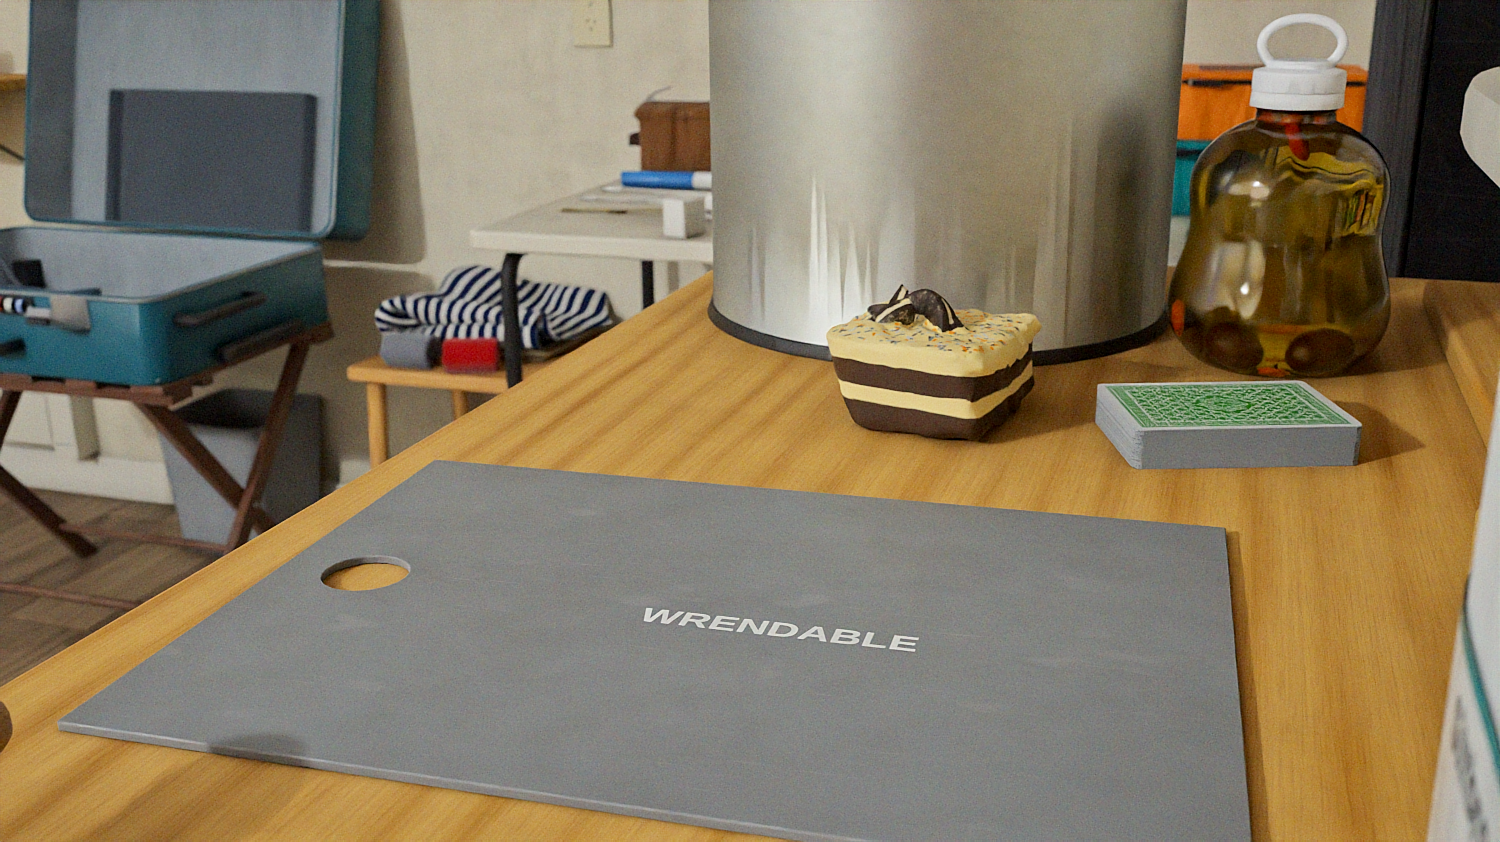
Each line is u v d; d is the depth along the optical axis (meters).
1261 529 0.513
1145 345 0.752
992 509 0.526
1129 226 0.725
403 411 2.849
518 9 2.532
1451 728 0.211
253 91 2.663
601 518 0.522
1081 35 0.677
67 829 0.344
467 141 2.636
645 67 2.489
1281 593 0.462
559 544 0.499
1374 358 0.723
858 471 0.575
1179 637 0.427
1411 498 0.540
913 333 0.608
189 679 0.409
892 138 0.687
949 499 0.544
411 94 2.645
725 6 0.737
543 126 2.581
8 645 2.464
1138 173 0.720
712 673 0.409
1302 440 0.571
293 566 0.483
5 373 2.222
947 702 0.391
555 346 2.460
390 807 0.352
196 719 0.387
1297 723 0.385
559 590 0.463
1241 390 0.617
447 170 2.666
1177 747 0.368
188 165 2.669
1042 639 0.427
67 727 0.386
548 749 0.371
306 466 2.867
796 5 0.692
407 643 0.428
